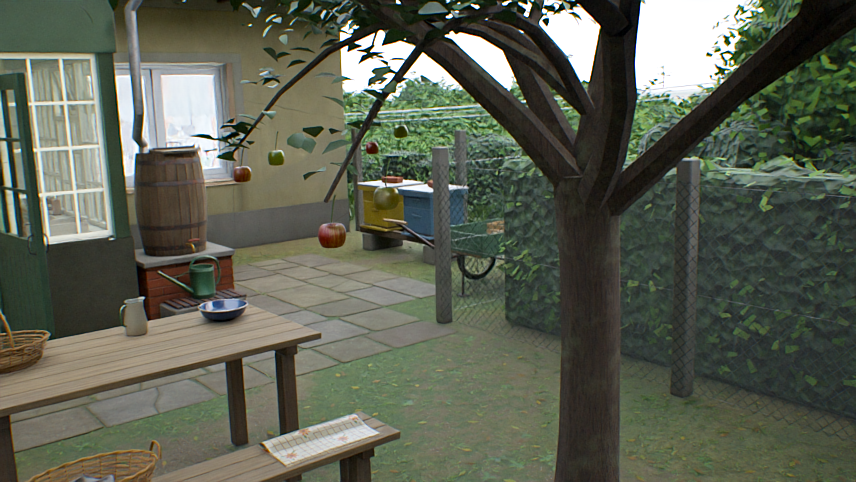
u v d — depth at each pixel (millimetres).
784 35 2531
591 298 3148
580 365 3213
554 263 5912
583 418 3232
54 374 3275
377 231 9522
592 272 3130
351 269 8609
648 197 5188
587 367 3197
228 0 9260
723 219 4793
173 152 6418
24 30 5577
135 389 5180
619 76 2387
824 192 4306
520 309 6259
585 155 3121
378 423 3432
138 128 6131
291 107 10254
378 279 8107
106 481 2811
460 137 9159
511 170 6128
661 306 5225
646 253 5260
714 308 4923
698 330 5032
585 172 2968
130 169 12131
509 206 6109
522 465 3964
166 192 6441
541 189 5912
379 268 8632
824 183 4328
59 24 5713
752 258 4682
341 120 10751
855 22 2380
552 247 5905
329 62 10525
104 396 5073
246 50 9771
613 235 3128
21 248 5140
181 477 2990
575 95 3029
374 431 3344
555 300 5872
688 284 4638
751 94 2702
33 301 5164
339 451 3171
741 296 4368
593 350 3186
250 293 7673
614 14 2156
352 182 15685
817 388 4484
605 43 2269
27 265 5143
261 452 3183
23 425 4643
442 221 6315
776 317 4525
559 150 3088
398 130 3892
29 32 5598
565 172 3096
